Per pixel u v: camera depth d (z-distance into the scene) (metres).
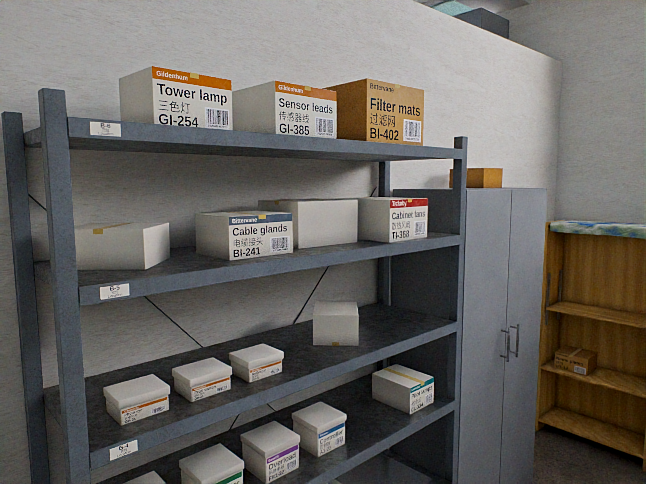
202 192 1.636
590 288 3.467
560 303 3.517
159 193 1.535
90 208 1.399
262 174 1.797
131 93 1.193
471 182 2.411
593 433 3.309
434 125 2.501
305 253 1.426
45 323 1.345
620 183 3.281
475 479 2.273
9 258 1.273
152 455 1.595
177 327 1.616
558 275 3.553
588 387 3.534
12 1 1.230
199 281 1.156
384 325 1.917
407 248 1.698
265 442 1.485
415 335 1.790
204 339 1.690
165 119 1.140
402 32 2.267
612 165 3.308
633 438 3.243
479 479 2.300
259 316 1.843
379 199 1.694
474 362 2.172
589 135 3.399
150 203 1.518
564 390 3.664
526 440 2.632
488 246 2.169
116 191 1.444
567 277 3.579
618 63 3.231
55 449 1.390
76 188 1.369
